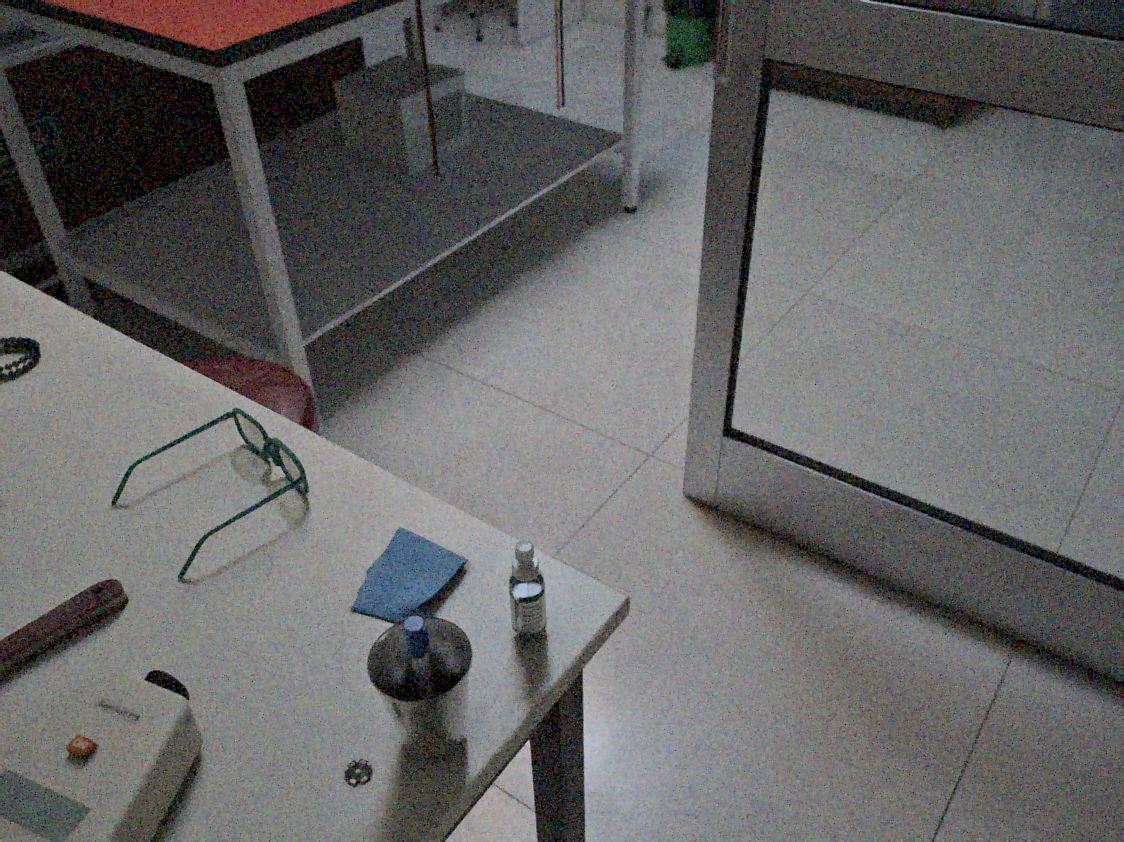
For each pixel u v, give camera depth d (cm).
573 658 79.4
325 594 84.9
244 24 170.3
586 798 151.0
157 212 254.1
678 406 225.9
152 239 242.9
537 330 250.8
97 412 104.9
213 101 275.8
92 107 247.5
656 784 152.7
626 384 232.6
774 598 181.4
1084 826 146.6
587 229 292.1
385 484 95.6
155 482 96.2
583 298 262.4
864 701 164.0
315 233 244.4
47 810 63.4
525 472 209.0
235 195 261.2
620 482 206.3
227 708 76.0
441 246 238.6
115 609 83.5
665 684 167.0
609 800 150.7
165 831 68.3
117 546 89.6
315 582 85.9
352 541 89.7
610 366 238.3
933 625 176.2
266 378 152.7
